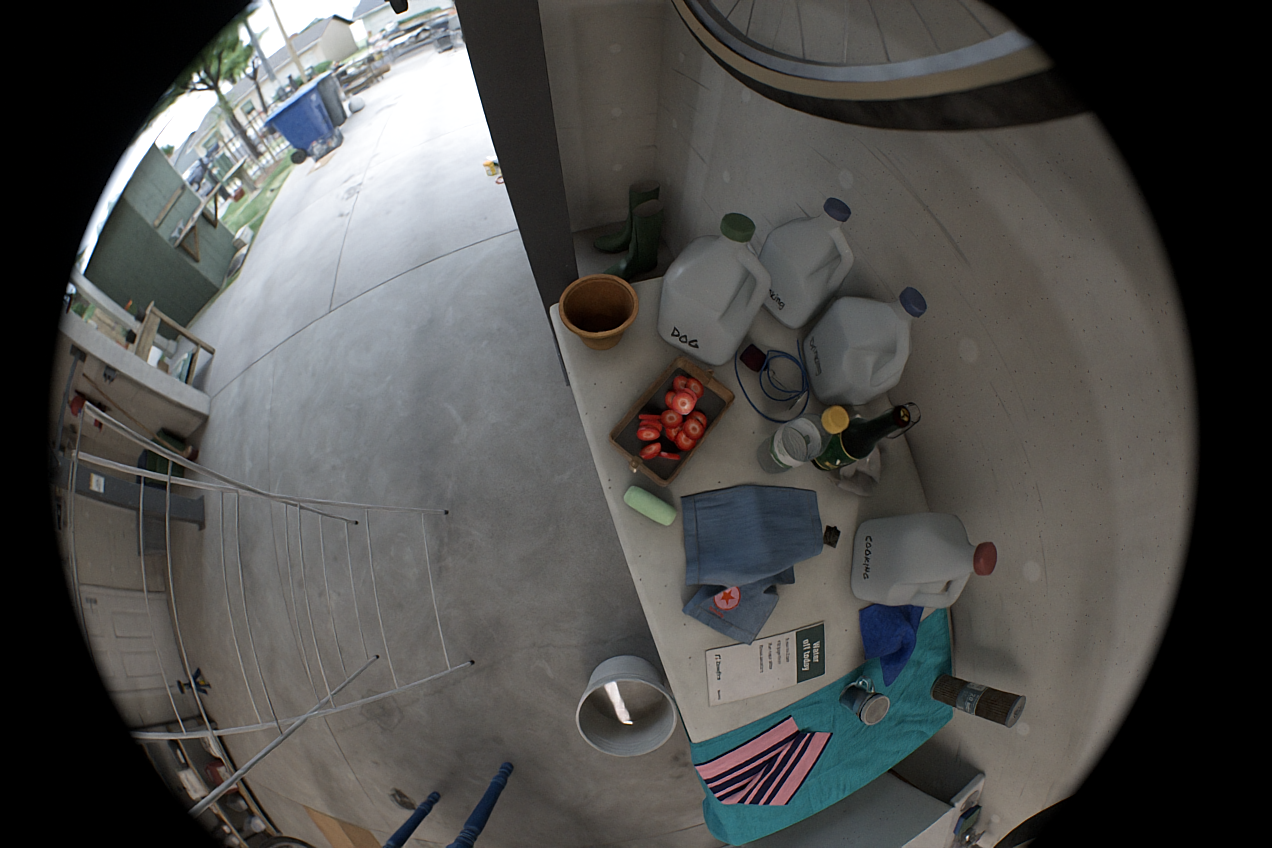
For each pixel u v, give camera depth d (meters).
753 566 0.491
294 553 1.212
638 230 1.295
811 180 0.590
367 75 2.961
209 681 0.871
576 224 1.597
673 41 0.668
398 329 1.507
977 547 0.300
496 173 1.824
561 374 1.429
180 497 1.023
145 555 0.877
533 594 1.211
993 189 0.217
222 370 1.508
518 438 1.362
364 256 1.669
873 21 0.170
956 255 0.348
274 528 1.238
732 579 0.482
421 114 2.288
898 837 0.242
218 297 1.751
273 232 1.907
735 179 0.858
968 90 0.059
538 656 1.148
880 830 0.301
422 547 1.247
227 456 1.335
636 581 0.539
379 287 1.588
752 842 0.470
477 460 1.339
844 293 0.666
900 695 0.451
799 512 0.549
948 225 0.335
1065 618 0.196
